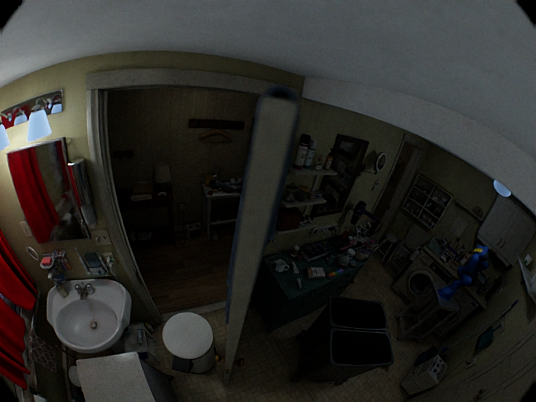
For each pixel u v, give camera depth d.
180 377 1.129
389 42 0.209
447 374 0.825
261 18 0.257
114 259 0.934
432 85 0.291
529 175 0.168
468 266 1.200
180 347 0.908
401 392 1.085
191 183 2.448
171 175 2.247
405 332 1.657
